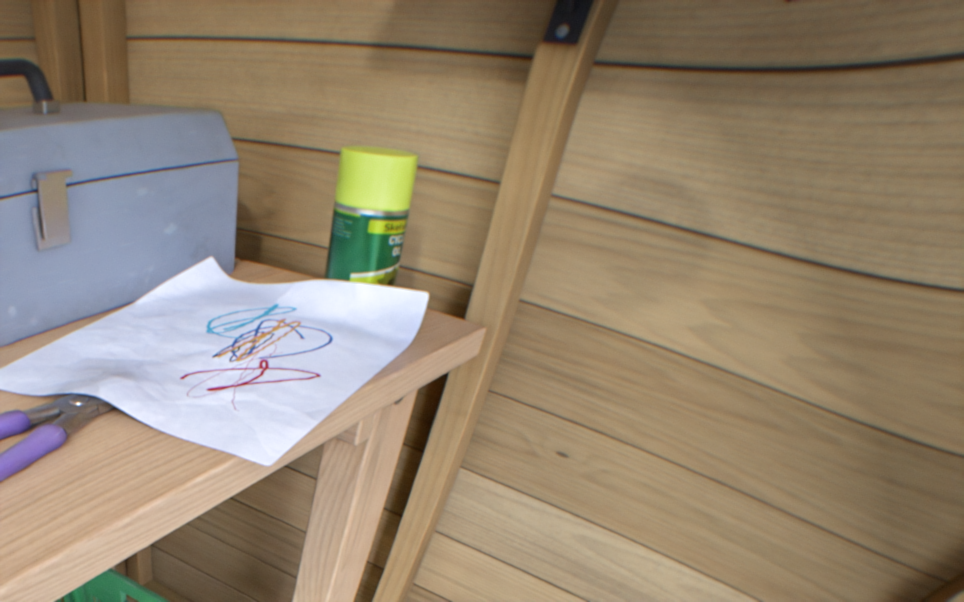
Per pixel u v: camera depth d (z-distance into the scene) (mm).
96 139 438
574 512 710
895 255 384
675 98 401
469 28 445
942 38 331
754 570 605
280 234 702
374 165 447
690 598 675
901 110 349
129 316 543
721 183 418
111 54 622
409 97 511
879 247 386
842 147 369
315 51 526
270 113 600
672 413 567
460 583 892
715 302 478
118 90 660
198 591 1339
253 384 460
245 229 725
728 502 583
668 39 384
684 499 614
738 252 441
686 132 410
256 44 551
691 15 372
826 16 345
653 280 499
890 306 401
